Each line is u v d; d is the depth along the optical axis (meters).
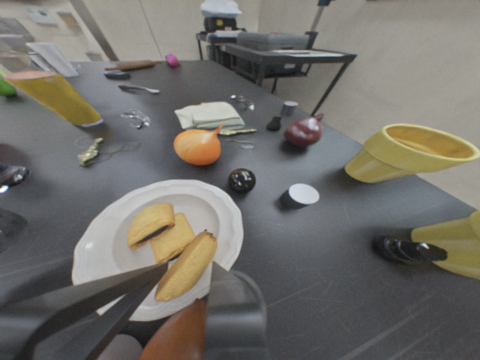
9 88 0.417
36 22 2.632
